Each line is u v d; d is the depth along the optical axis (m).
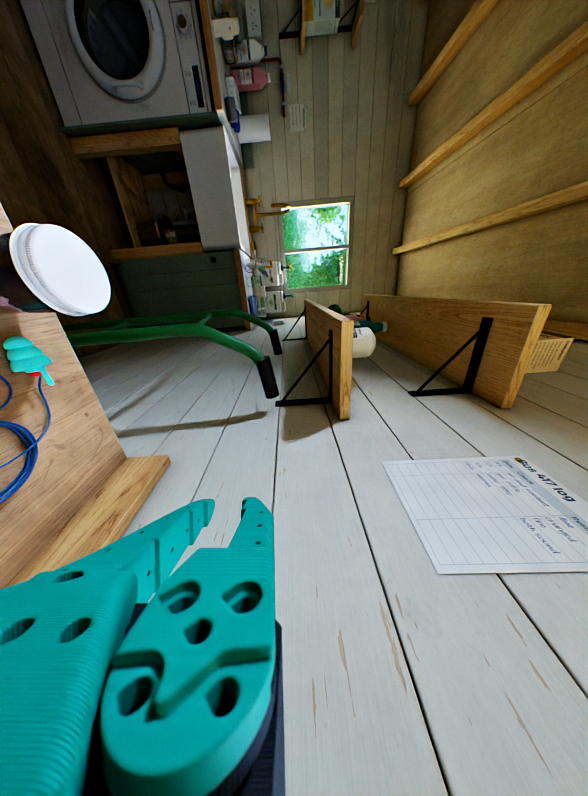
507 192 1.052
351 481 0.311
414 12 1.407
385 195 1.791
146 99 1.174
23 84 1.041
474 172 1.205
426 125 1.512
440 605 0.187
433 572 0.208
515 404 0.458
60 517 0.259
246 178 1.739
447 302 0.572
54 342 0.267
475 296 1.272
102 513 0.272
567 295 0.874
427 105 1.486
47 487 0.248
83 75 1.135
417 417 0.442
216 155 1.268
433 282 1.592
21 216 0.995
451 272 1.425
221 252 1.426
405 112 1.594
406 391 0.549
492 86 1.072
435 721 0.138
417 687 0.150
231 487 0.318
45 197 1.102
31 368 0.220
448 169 1.370
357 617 0.184
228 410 0.530
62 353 0.275
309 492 0.300
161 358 1.054
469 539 0.230
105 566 0.058
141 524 0.276
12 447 0.220
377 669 0.158
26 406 0.234
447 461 0.330
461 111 1.246
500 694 0.145
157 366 0.931
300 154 1.683
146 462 0.351
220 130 1.225
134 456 0.398
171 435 0.451
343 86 1.539
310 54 1.476
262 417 0.488
